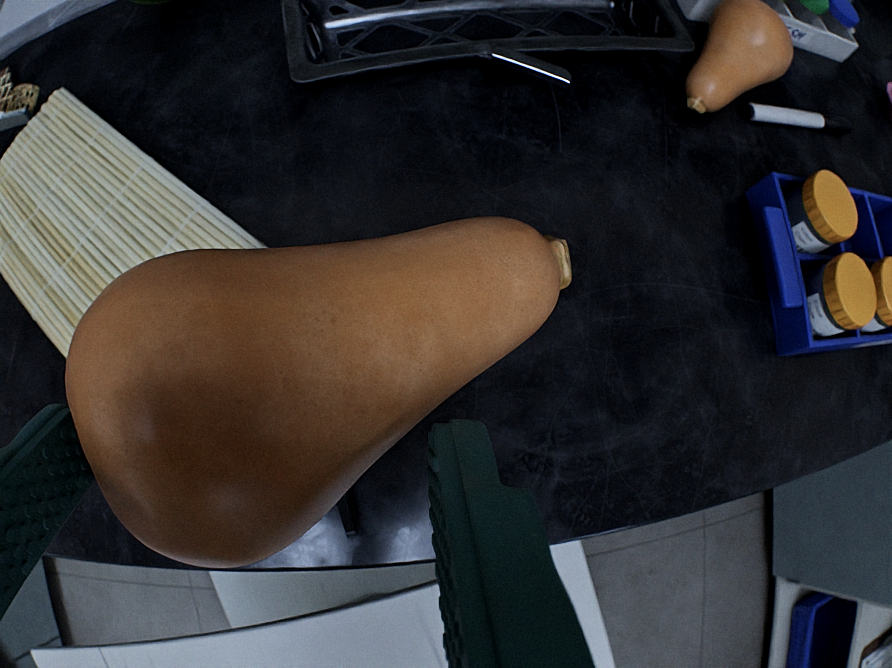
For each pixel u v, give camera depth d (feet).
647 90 0.988
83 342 0.266
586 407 0.856
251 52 0.938
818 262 0.848
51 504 0.275
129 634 3.134
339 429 0.305
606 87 0.979
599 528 0.821
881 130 1.081
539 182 0.922
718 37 0.896
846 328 0.759
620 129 0.961
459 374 0.363
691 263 0.919
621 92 0.980
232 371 0.267
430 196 0.902
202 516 0.263
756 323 0.910
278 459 0.279
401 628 1.195
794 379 0.897
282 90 0.924
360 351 0.313
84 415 0.250
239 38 0.944
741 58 0.872
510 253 0.374
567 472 0.835
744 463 0.858
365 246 0.360
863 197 0.886
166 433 0.246
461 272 0.357
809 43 1.063
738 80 0.893
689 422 0.865
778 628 3.173
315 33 0.907
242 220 0.871
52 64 0.913
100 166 0.844
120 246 0.822
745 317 0.910
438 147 0.921
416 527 0.803
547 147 0.938
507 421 0.843
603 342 0.878
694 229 0.933
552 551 1.257
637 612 3.464
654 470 0.845
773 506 3.398
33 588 2.686
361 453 0.325
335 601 3.312
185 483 0.253
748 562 3.582
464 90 0.948
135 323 0.262
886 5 1.308
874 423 0.898
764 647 3.438
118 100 0.901
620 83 0.985
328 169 0.898
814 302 0.799
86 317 0.280
